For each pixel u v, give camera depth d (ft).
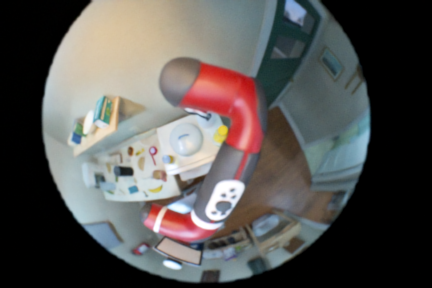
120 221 1.611
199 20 0.900
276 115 5.985
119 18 0.405
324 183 2.282
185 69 0.444
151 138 2.822
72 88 0.513
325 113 2.619
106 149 2.403
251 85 0.469
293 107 4.964
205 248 2.021
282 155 4.873
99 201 1.388
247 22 1.035
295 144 5.010
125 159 2.550
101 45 0.525
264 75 2.646
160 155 2.599
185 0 0.579
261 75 2.530
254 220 3.374
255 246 1.586
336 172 1.582
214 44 1.327
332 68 1.382
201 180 4.605
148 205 0.643
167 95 0.501
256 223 2.964
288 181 4.106
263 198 3.964
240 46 1.481
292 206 3.190
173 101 0.532
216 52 1.481
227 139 0.566
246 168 0.448
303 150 4.728
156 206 0.677
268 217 2.932
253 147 0.459
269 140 5.360
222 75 0.464
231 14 0.885
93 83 0.830
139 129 2.475
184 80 0.449
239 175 0.466
